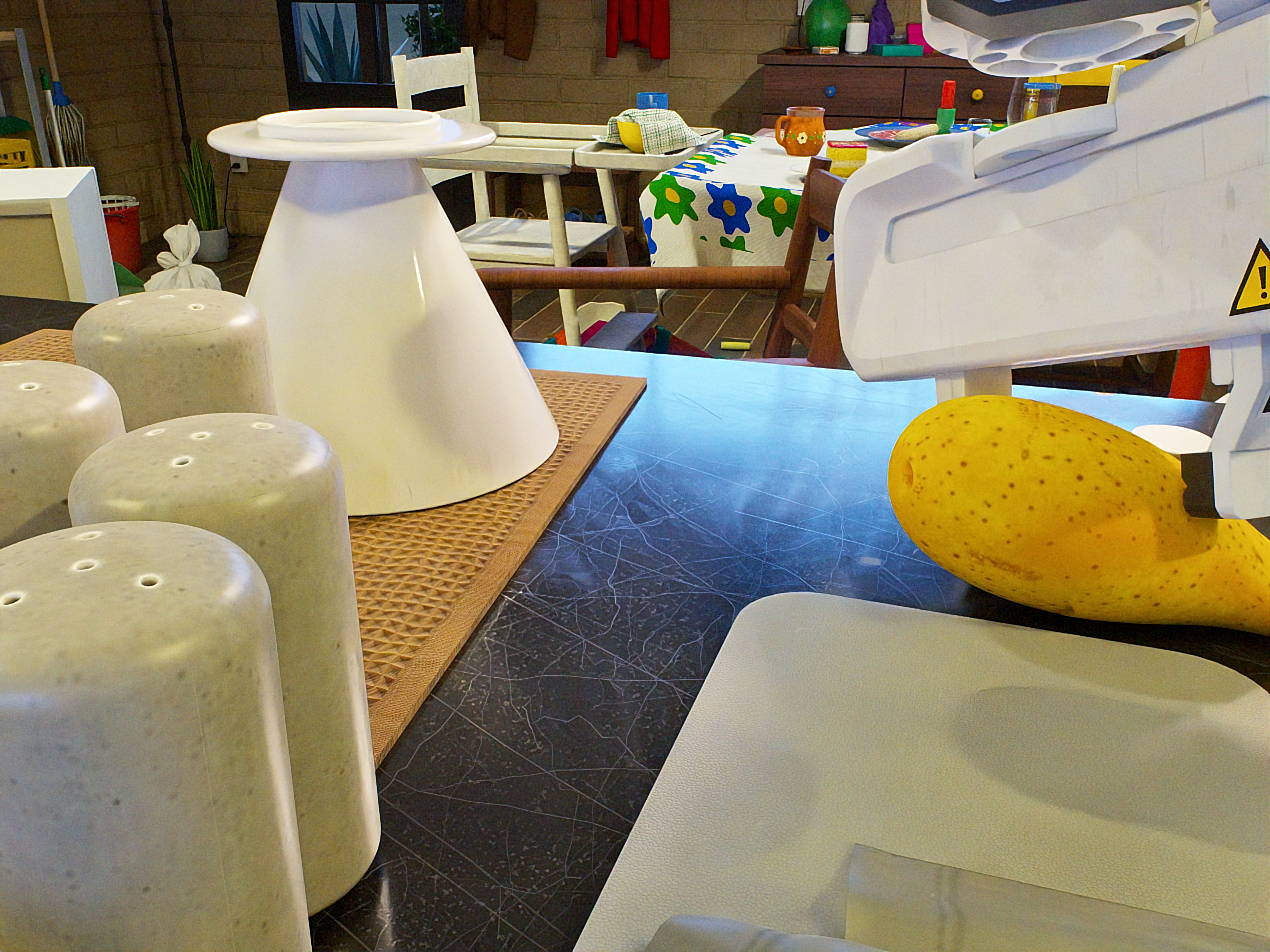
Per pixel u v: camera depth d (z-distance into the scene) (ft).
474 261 7.913
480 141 1.263
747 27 14.074
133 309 0.907
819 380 1.747
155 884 0.502
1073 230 1.037
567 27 14.672
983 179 1.133
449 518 1.271
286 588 0.633
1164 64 0.942
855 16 13.271
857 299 1.321
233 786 0.516
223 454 0.632
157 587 0.499
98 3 15.214
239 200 16.994
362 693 0.726
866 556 1.212
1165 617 1.033
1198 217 0.923
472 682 0.993
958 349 1.183
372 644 1.031
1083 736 0.903
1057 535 0.988
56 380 0.752
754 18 14.010
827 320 4.421
